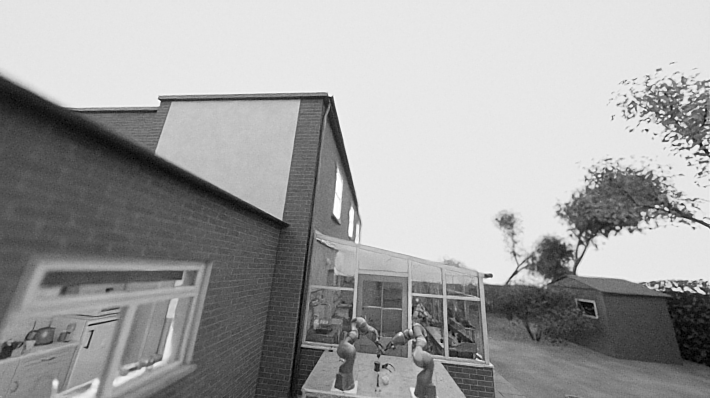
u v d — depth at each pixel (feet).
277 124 15.259
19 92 3.207
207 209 7.477
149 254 5.617
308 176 13.986
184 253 6.645
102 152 4.582
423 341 9.074
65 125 4.028
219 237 8.104
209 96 16.172
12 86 3.132
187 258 6.759
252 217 10.201
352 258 28.675
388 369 10.081
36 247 3.741
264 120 15.454
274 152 14.692
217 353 8.241
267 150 14.786
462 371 11.701
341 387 8.183
